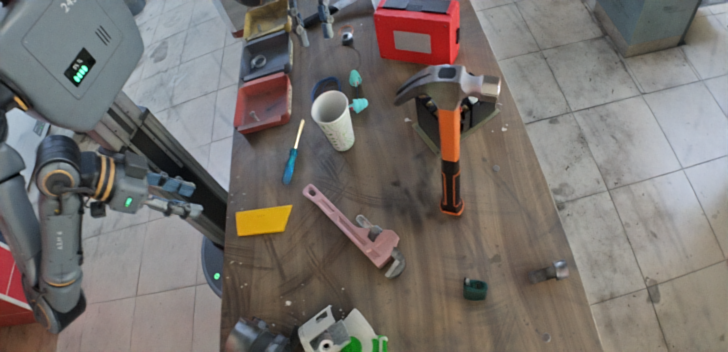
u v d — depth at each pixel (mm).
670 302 1204
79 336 1795
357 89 906
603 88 1695
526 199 675
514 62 1901
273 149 885
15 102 558
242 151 908
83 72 648
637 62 1710
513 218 665
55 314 569
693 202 1335
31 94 576
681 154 1439
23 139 2532
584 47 1835
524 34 1974
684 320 1160
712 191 1327
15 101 552
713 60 1594
